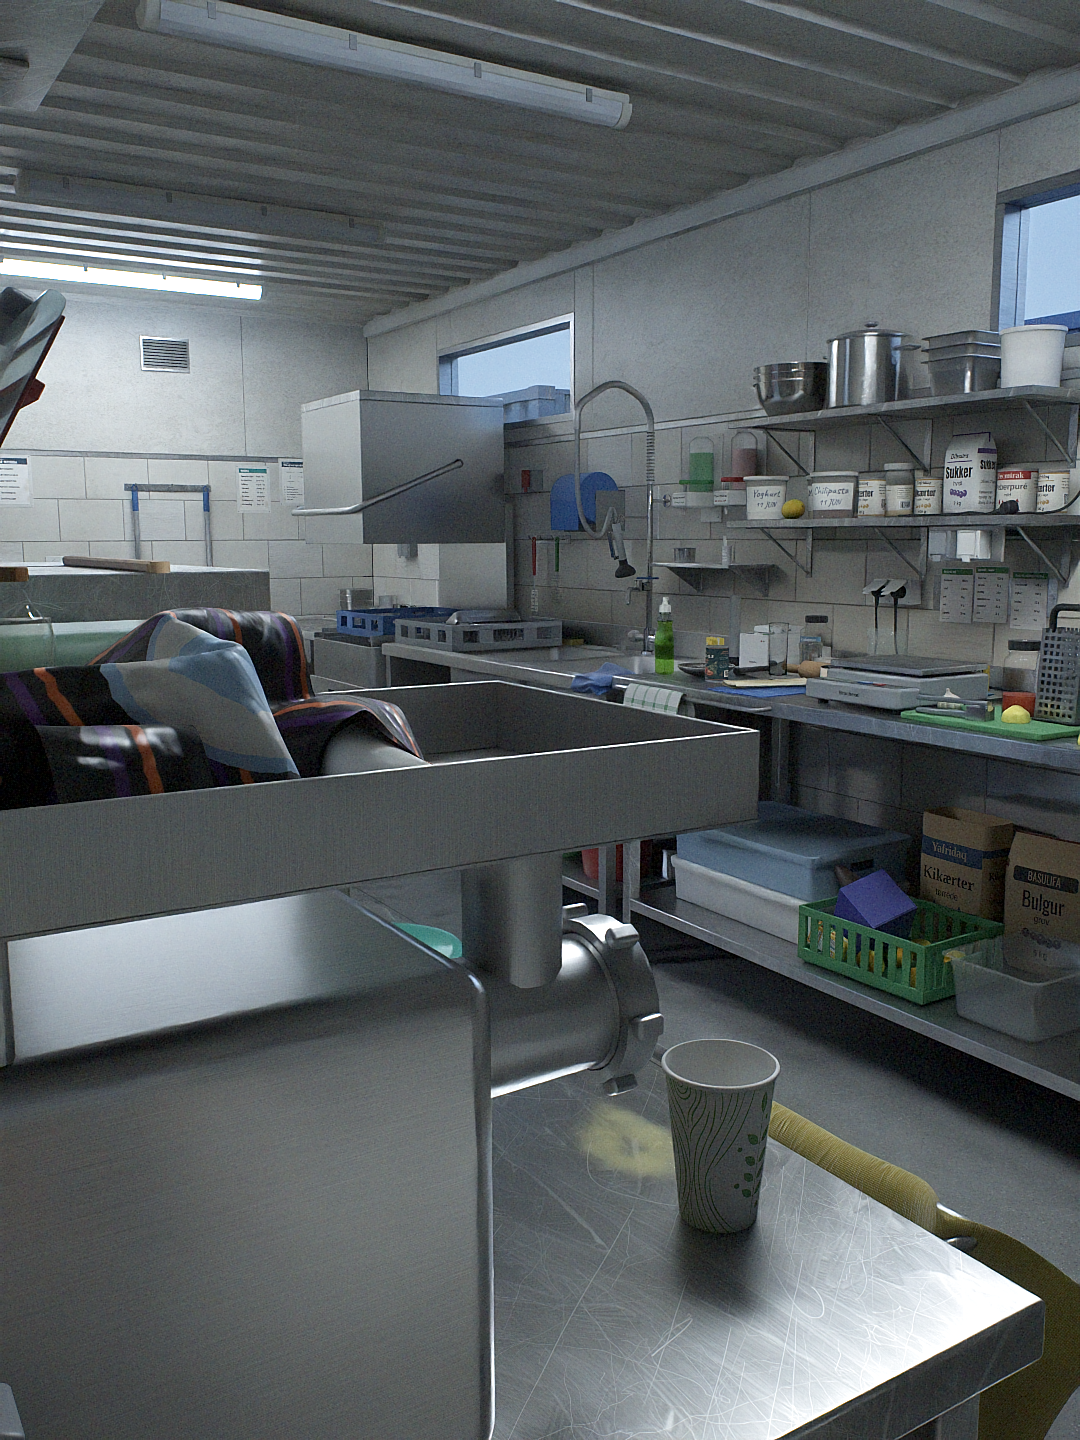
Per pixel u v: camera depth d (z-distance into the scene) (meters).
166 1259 0.485
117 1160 0.470
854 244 3.641
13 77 0.748
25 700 0.503
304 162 3.821
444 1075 0.544
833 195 3.694
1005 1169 2.558
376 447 4.975
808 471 3.871
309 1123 0.512
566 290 4.929
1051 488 3.023
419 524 5.120
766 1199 0.866
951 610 3.447
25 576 1.238
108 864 0.429
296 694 0.674
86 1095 0.462
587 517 4.641
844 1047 3.170
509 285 5.209
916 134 3.366
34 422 5.724
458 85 2.939
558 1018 0.654
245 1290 0.505
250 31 2.655
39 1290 0.460
